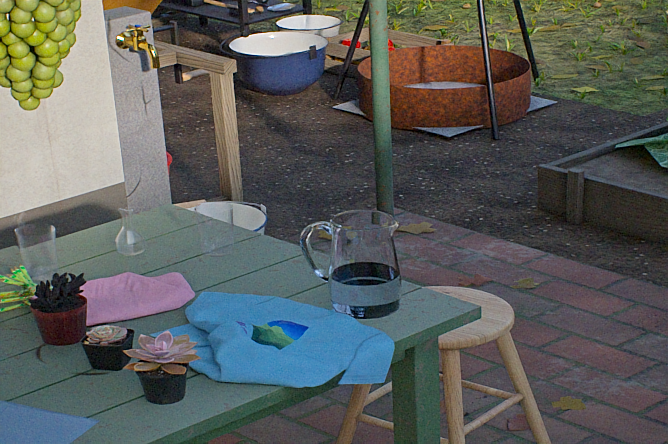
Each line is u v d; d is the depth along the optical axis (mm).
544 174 5069
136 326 2940
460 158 5608
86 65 4283
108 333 2752
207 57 4785
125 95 4399
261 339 2821
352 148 5736
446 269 4741
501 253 4838
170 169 5592
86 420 2619
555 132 5829
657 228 4853
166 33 7211
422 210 5174
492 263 4771
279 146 5778
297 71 6203
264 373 2734
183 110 6190
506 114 5894
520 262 4772
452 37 7014
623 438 3811
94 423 2609
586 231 4974
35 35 1266
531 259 4790
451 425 3510
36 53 1283
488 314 3551
